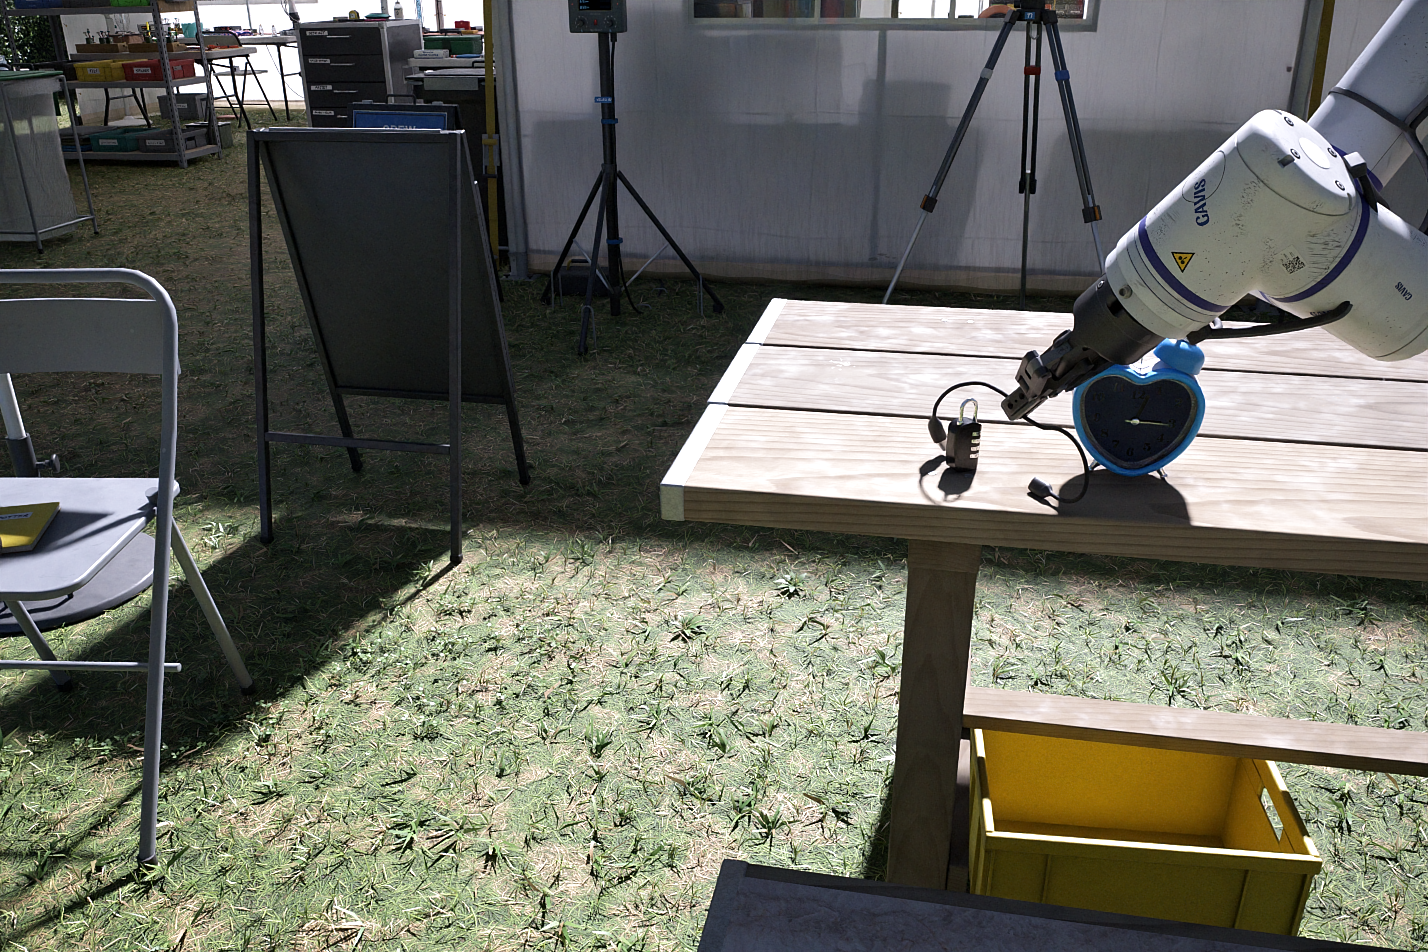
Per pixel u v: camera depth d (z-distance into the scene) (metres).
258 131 2.444
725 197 4.639
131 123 10.302
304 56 7.326
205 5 10.957
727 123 4.518
